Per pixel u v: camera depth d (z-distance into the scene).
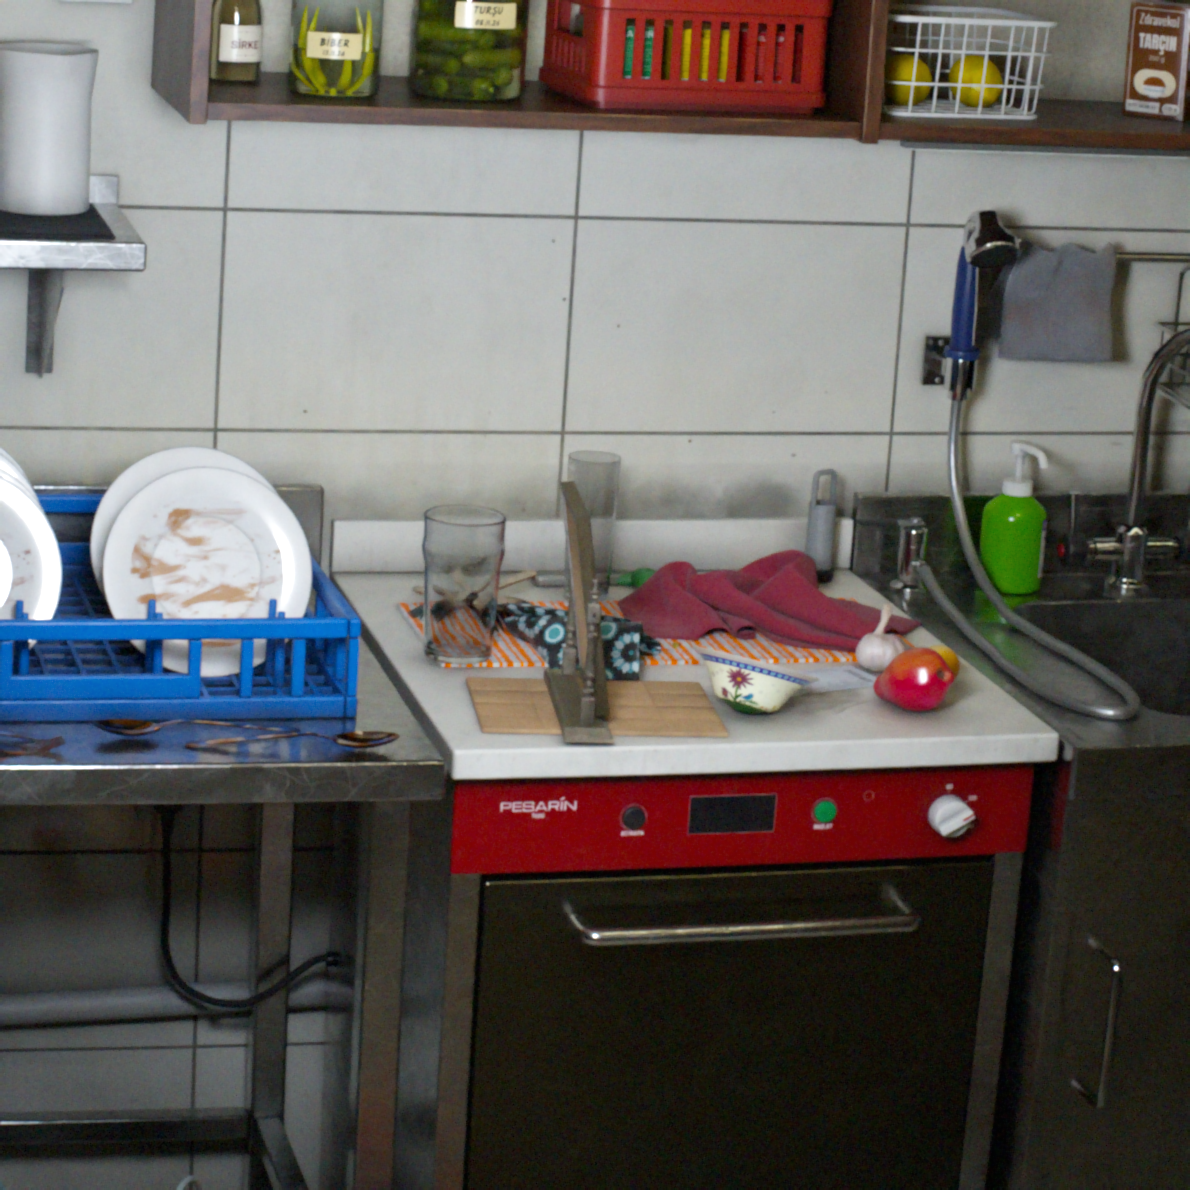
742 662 3.062
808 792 3.074
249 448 3.544
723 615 3.406
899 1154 3.169
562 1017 3.049
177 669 3.086
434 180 3.550
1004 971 3.169
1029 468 3.788
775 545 3.679
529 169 3.576
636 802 3.030
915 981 3.140
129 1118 3.548
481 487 3.618
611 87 3.314
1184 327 3.812
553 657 3.223
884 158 3.680
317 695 3.016
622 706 3.102
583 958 3.044
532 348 3.608
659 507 3.676
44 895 3.562
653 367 3.648
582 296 3.614
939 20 3.406
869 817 3.096
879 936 3.122
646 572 3.549
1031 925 3.159
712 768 3.014
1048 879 3.123
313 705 3.010
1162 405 3.821
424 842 3.109
